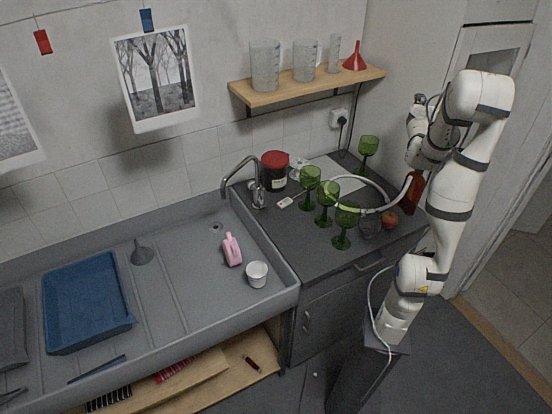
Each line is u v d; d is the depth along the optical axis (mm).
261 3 1062
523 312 1976
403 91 1244
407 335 967
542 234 2457
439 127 668
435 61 1071
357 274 1329
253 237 1401
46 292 1134
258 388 1712
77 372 998
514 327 1906
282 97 1104
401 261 781
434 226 689
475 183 613
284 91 1119
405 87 1228
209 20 1023
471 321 1949
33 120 954
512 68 1195
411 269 747
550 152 1346
